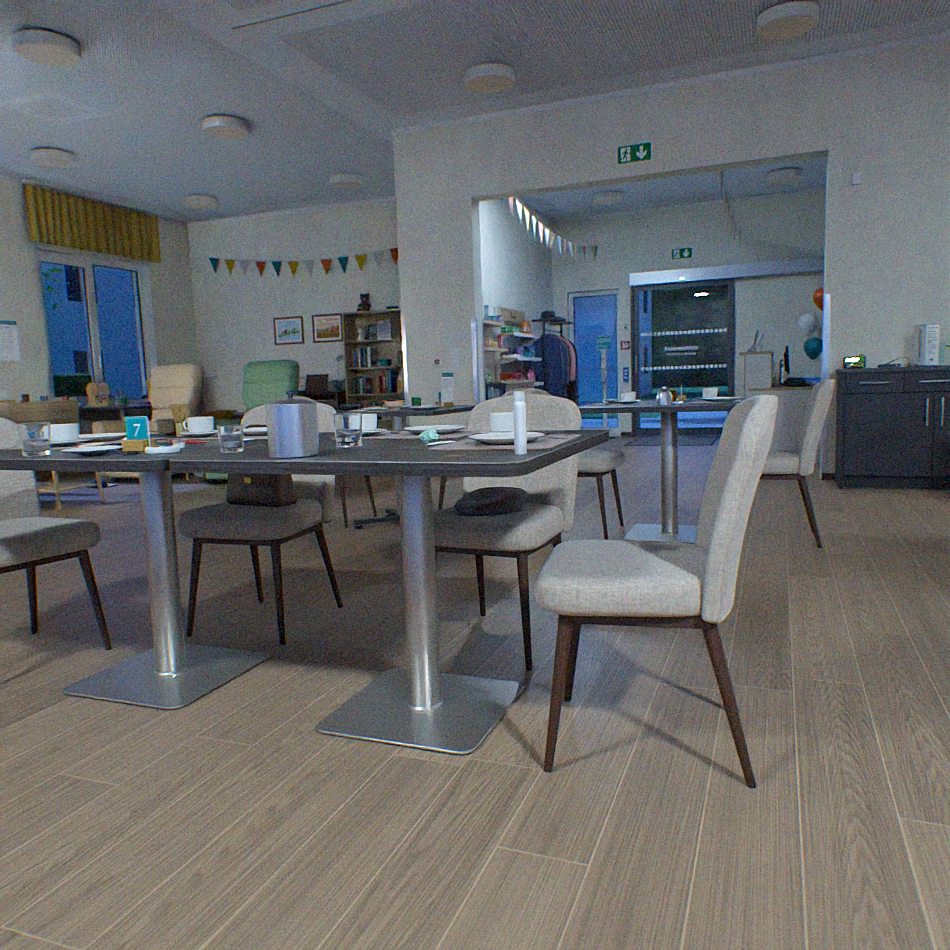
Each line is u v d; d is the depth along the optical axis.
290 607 3.200
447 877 1.427
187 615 3.141
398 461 1.600
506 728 2.022
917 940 1.240
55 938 1.312
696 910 1.320
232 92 6.275
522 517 2.472
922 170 5.817
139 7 4.862
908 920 1.284
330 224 10.253
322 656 2.607
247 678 2.435
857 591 3.153
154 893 1.416
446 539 2.470
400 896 1.380
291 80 6.066
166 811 1.687
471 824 1.593
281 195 9.659
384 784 1.763
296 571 3.819
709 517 1.950
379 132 7.373
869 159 5.931
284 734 2.034
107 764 1.910
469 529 2.430
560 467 2.699
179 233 10.960
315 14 5.013
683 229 11.006
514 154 6.921
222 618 3.082
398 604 3.187
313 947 1.264
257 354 10.928
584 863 1.454
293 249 10.505
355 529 4.873
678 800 1.656
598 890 1.377
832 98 5.972
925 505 5.028
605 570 1.759
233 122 6.787
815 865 1.429
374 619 2.995
